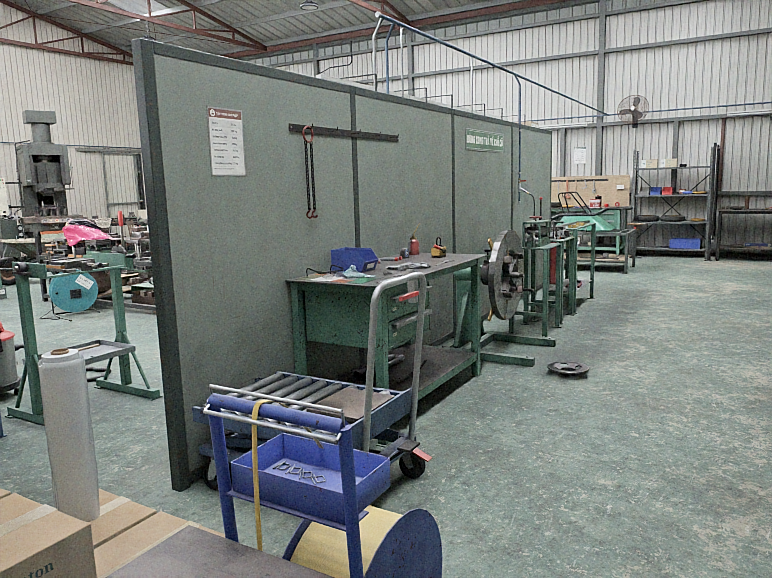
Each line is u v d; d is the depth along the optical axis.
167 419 2.709
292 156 3.285
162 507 2.615
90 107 14.602
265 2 12.207
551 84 11.269
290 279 3.299
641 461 2.916
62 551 1.267
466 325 4.961
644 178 10.719
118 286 3.998
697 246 10.054
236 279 2.972
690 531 2.331
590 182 11.068
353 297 3.184
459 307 4.967
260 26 13.417
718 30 9.834
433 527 1.462
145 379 4.007
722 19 9.783
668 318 5.844
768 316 5.813
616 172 10.936
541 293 7.317
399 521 1.306
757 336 5.107
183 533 1.156
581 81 10.992
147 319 6.454
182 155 2.643
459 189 5.242
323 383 2.985
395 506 2.570
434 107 4.730
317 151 3.474
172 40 14.292
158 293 2.608
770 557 2.159
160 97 2.527
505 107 11.756
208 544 1.118
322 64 13.679
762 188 9.864
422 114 4.567
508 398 3.811
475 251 5.641
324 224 3.573
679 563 2.140
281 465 1.288
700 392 3.824
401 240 4.396
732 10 9.710
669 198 10.569
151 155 2.504
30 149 11.743
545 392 3.901
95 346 3.963
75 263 3.643
